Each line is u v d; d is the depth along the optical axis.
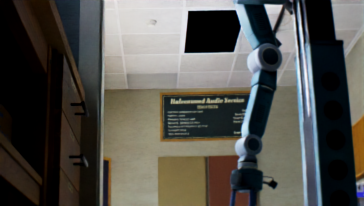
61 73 1.771
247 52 7.337
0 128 1.499
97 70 2.312
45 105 1.696
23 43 1.539
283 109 8.284
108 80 8.245
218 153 8.125
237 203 7.801
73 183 1.931
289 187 7.877
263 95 2.233
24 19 1.447
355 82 7.069
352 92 7.180
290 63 7.664
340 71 1.958
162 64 7.703
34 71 1.714
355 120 7.041
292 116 8.238
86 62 2.326
